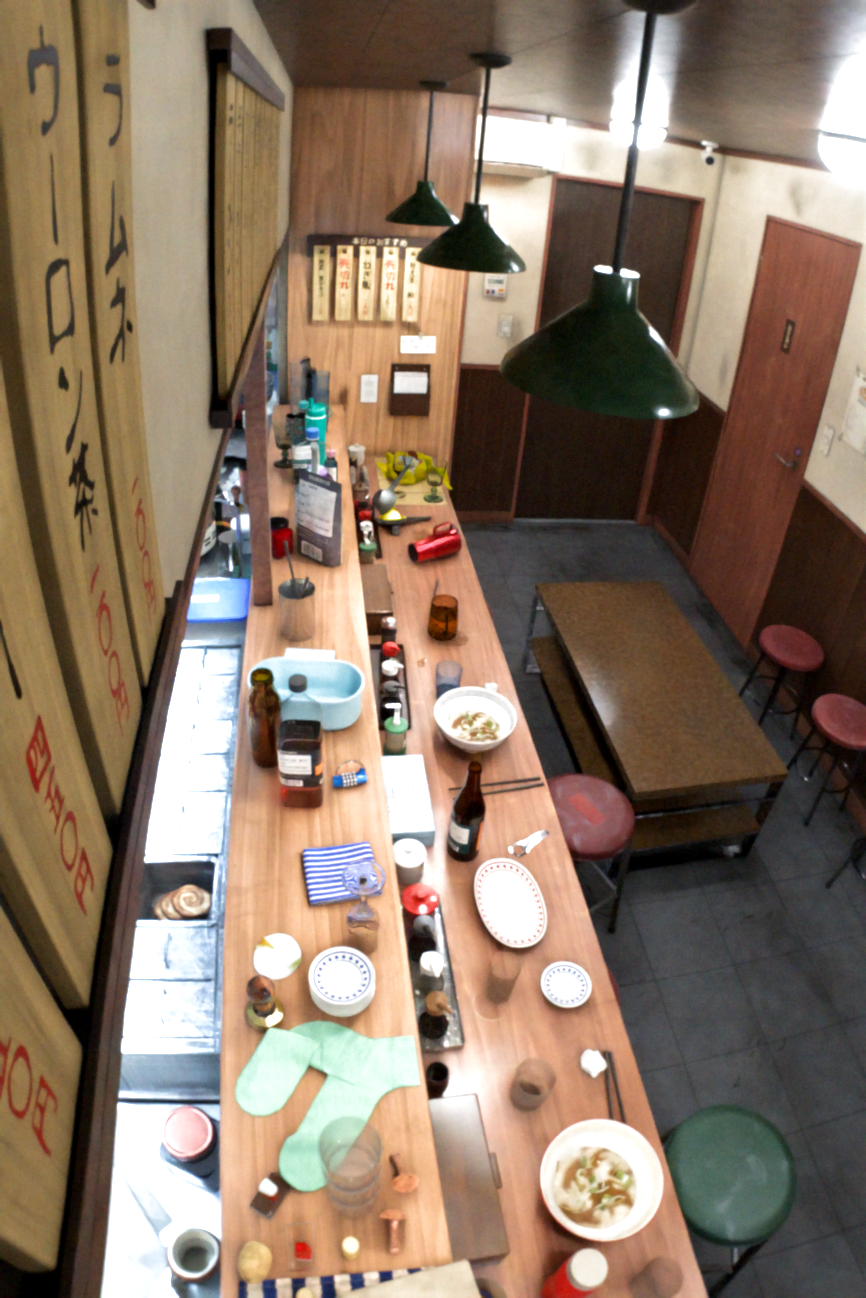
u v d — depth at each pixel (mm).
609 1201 1020
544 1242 997
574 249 3817
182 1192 1026
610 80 1516
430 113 2134
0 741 194
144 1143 1082
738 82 1172
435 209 2269
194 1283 904
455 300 2988
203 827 1464
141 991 1162
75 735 266
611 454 4584
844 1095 1935
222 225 675
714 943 2402
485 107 1425
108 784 312
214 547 2639
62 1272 174
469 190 2716
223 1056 1005
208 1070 1120
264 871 1286
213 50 557
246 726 1573
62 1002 246
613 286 829
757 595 3654
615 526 4798
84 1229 187
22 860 203
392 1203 857
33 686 223
